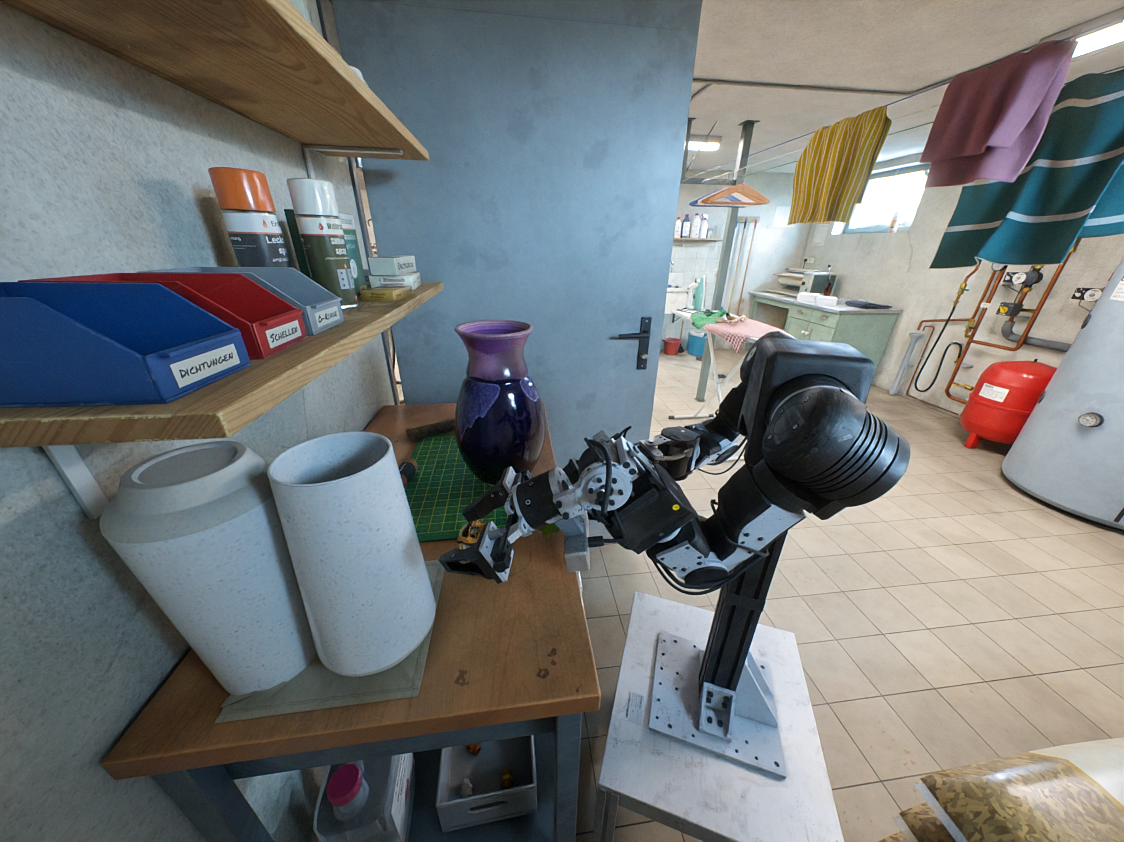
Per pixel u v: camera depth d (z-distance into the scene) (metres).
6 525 0.357
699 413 3.415
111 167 0.464
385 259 0.905
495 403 0.754
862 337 3.949
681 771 0.716
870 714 1.238
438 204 1.227
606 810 0.743
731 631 0.710
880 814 1.023
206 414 0.273
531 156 1.206
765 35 1.637
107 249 0.454
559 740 0.539
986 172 1.036
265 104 0.627
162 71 0.511
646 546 0.464
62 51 0.420
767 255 5.070
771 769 0.713
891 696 1.289
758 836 0.640
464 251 1.293
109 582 0.441
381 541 0.418
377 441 0.463
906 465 0.361
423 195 1.212
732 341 2.313
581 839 0.969
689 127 2.749
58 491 0.397
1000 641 1.477
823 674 1.349
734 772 0.716
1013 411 2.636
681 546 0.453
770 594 1.653
